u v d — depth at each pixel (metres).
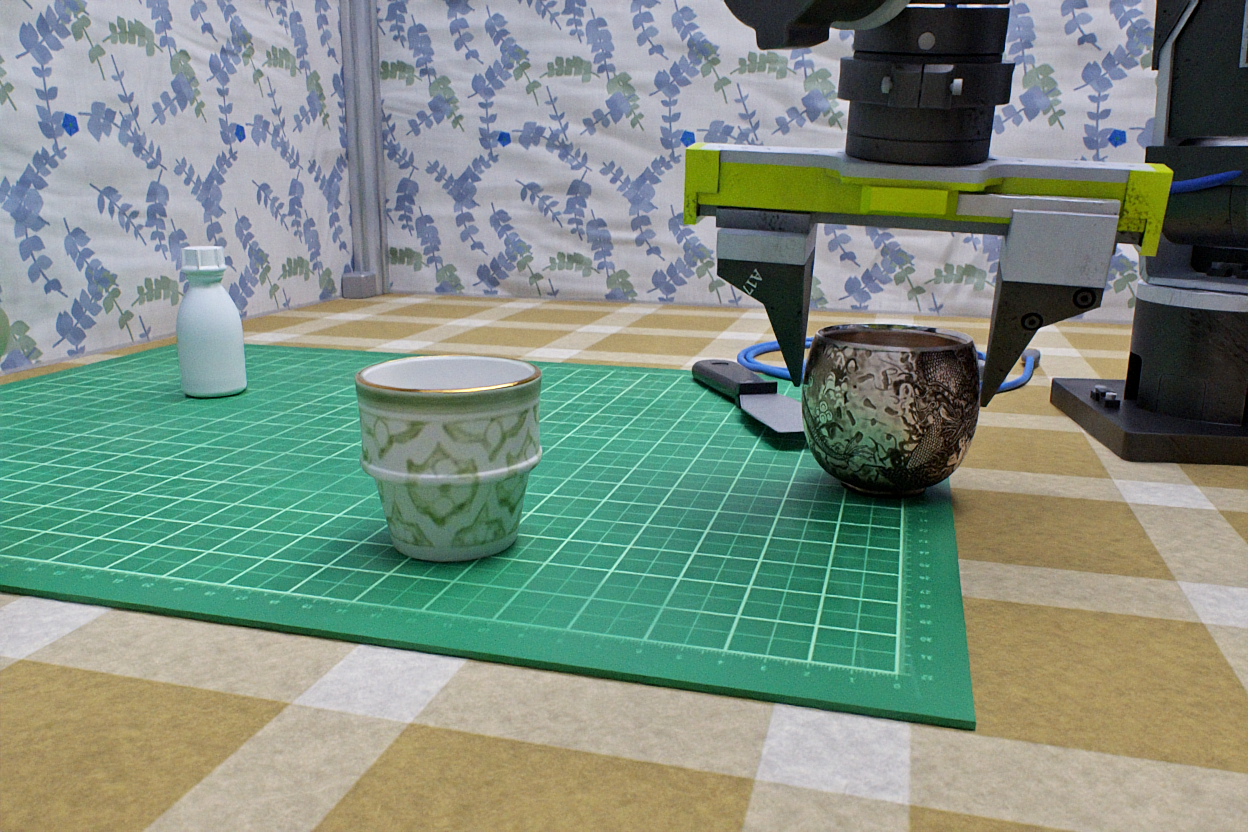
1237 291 0.528
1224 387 0.535
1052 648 0.320
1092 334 0.924
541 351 0.824
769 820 0.235
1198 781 0.251
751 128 1.041
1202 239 0.540
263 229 0.999
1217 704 0.287
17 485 0.466
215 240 0.931
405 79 1.129
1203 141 0.537
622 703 0.286
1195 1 0.510
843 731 0.272
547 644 0.314
